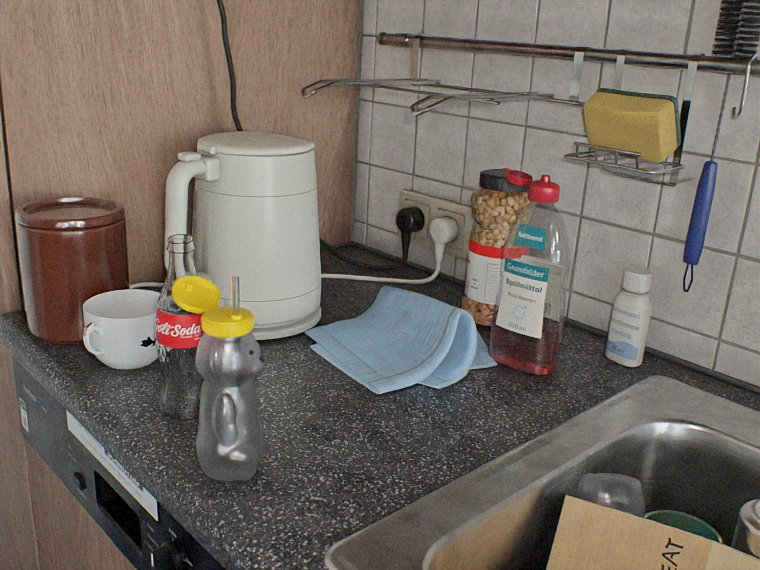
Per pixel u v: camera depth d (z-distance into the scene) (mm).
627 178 904
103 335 773
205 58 1025
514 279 824
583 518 638
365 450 675
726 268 835
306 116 1168
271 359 846
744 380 843
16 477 1061
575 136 946
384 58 1169
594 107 798
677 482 770
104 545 825
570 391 809
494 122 1036
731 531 740
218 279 871
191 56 1010
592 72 912
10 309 939
